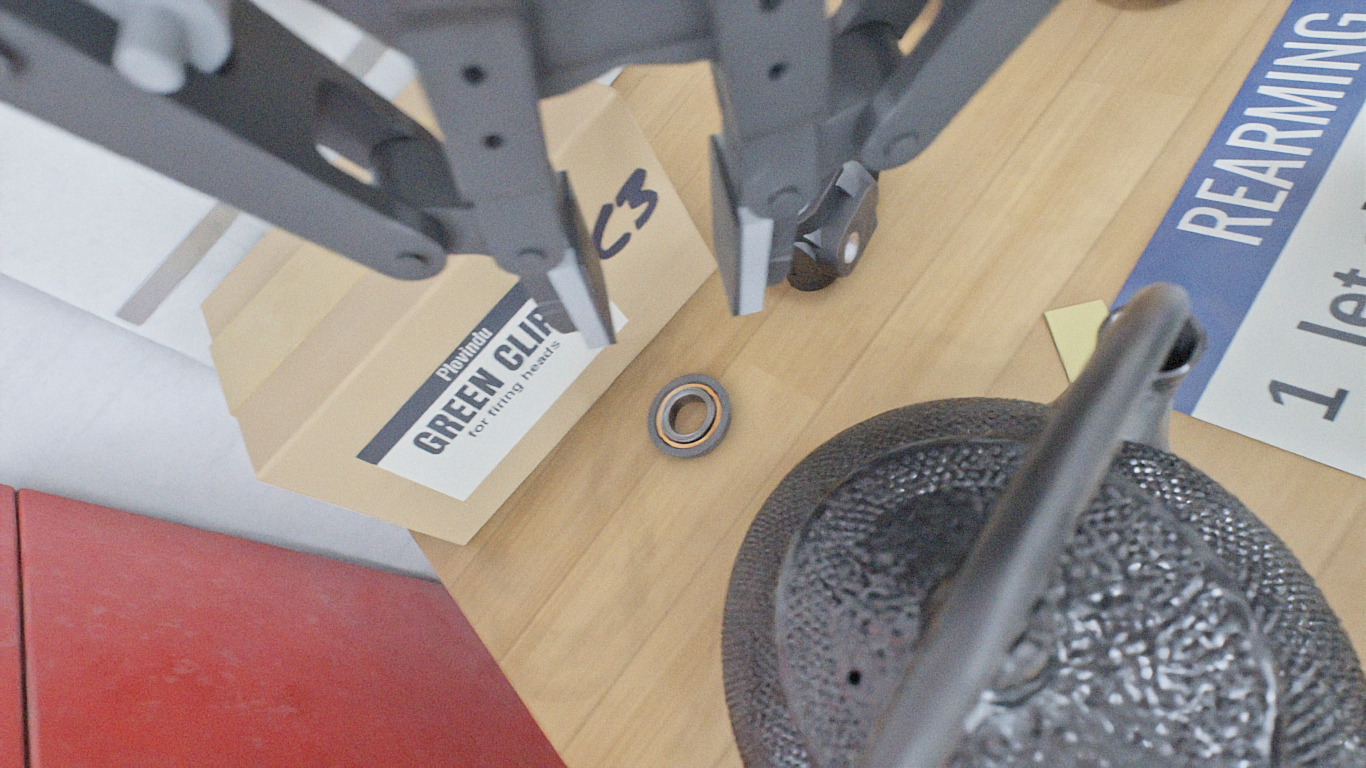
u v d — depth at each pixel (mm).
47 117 63
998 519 62
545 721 209
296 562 369
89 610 240
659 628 206
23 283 249
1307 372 159
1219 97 201
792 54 68
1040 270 202
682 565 212
